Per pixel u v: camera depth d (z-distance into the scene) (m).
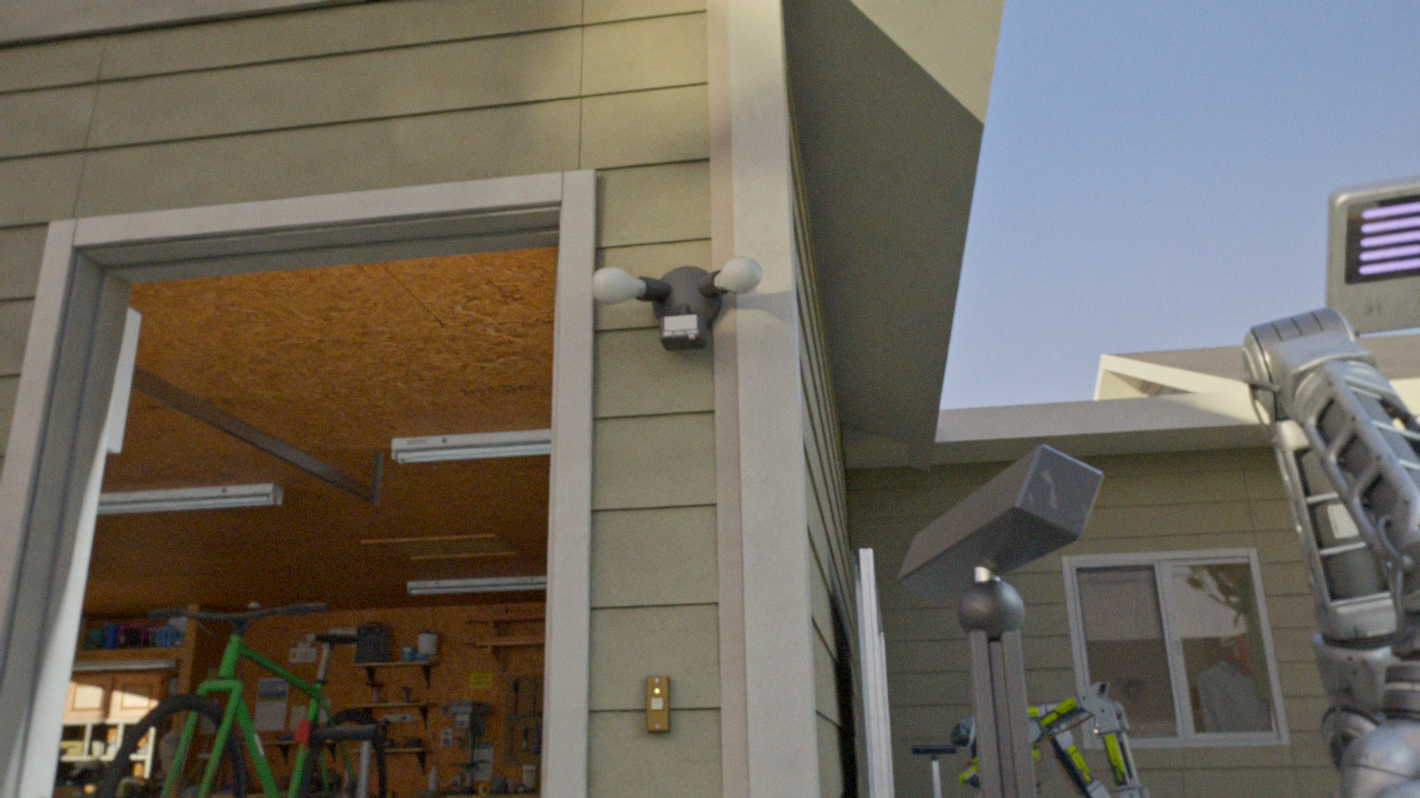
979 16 2.126
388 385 3.913
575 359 1.774
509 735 8.982
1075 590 5.225
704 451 1.713
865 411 4.893
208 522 6.053
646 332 1.794
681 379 1.755
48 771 1.853
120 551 6.817
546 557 7.281
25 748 1.797
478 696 9.167
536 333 3.462
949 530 0.473
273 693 9.450
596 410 1.759
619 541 1.691
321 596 8.788
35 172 2.094
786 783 1.537
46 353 1.937
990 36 2.171
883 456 5.347
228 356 3.610
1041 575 5.270
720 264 1.803
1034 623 5.204
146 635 9.180
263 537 6.477
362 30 2.071
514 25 2.018
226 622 9.445
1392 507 0.924
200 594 8.573
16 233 2.058
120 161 2.070
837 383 4.649
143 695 9.286
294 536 6.465
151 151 2.067
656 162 1.881
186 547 6.729
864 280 3.523
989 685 0.438
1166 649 5.085
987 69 2.273
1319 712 4.900
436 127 1.982
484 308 3.265
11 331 1.988
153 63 2.125
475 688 9.189
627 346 1.791
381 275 3.031
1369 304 1.479
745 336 1.753
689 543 1.673
